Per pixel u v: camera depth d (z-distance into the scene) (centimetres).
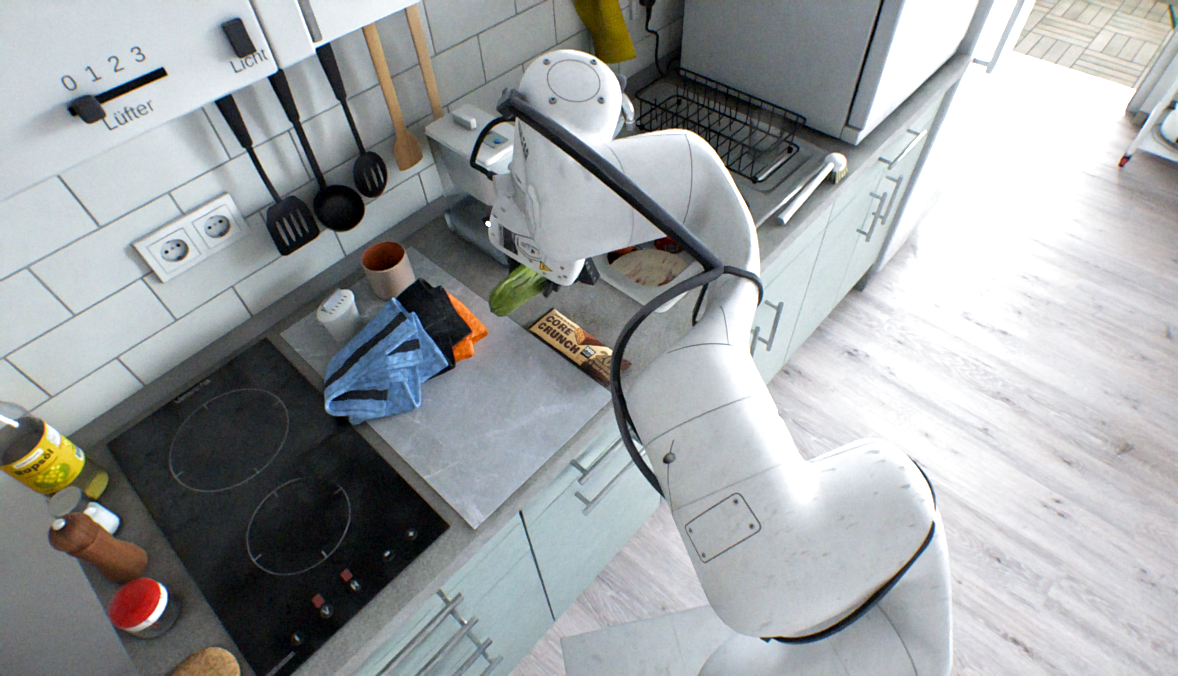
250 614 81.9
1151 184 268.7
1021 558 171.8
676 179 43.0
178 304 101.2
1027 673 154.1
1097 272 237.5
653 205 37.1
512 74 129.9
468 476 93.8
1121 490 182.8
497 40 122.5
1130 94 312.1
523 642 140.9
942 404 203.7
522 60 130.0
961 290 234.3
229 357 110.1
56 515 82.0
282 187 104.6
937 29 139.4
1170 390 203.5
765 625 33.6
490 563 103.9
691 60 156.4
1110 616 161.4
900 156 156.2
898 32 121.1
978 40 165.1
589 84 44.4
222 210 97.9
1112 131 293.7
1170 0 376.1
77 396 96.2
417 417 100.7
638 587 171.3
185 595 84.2
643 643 95.5
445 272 121.0
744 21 140.1
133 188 87.6
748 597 33.4
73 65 39.0
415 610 85.1
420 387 104.3
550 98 43.3
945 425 198.9
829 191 132.3
